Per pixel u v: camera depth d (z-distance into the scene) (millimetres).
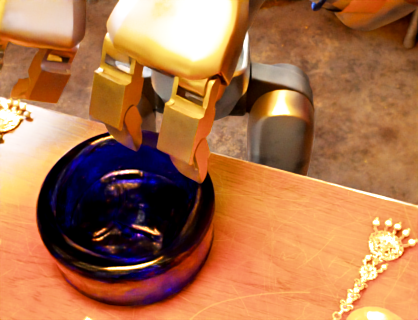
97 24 2042
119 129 452
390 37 1987
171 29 410
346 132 1780
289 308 519
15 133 626
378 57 1940
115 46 425
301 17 2044
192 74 404
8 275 540
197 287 531
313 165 1719
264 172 595
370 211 569
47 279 537
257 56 1950
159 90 902
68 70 553
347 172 1704
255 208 573
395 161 1722
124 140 483
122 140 486
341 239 554
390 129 1783
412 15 1875
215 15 405
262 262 543
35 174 598
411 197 1657
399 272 535
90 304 524
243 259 545
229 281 533
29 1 501
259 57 1948
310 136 944
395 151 1740
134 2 422
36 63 545
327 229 560
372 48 1962
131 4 423
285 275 536
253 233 559
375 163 1719
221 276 536
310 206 573
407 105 1831
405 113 1815
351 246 550
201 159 447
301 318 514
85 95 1873
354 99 1847
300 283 531
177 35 408
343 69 1914
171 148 434
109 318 517
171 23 411
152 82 906
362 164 1718
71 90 1885
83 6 533
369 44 1971
